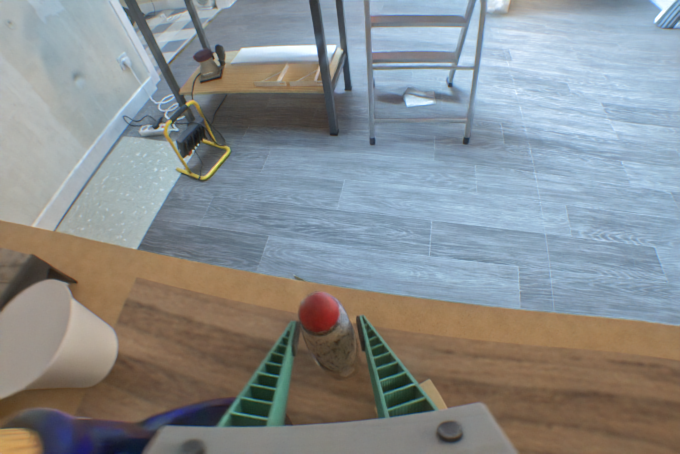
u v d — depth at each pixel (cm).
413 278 109.5
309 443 6.9
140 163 157.7
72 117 143.5
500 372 23.7
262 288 30.4
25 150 123.2
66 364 21.7
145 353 27.4
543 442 20.4
